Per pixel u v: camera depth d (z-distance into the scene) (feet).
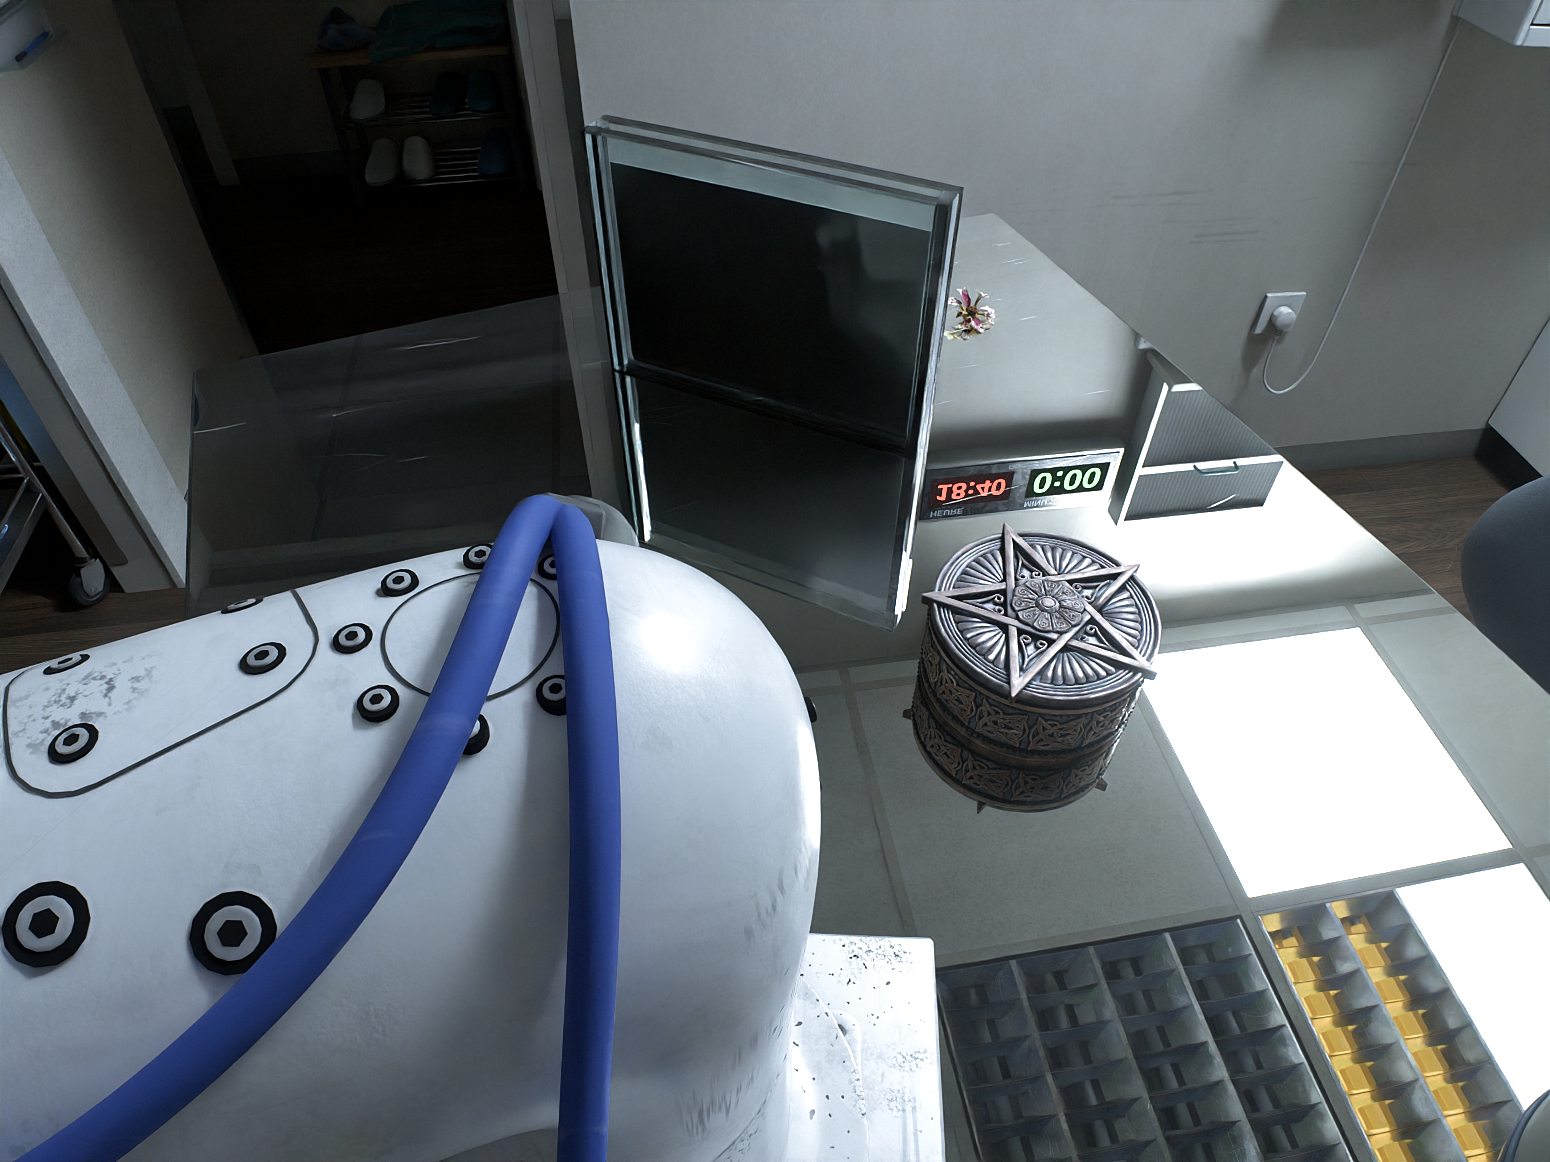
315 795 0.338
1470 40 4.939
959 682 1.488
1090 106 4.923
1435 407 6.865
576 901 0.340
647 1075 0.420
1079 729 1.457
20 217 4.738
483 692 0.346
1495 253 5.966
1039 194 5.233
